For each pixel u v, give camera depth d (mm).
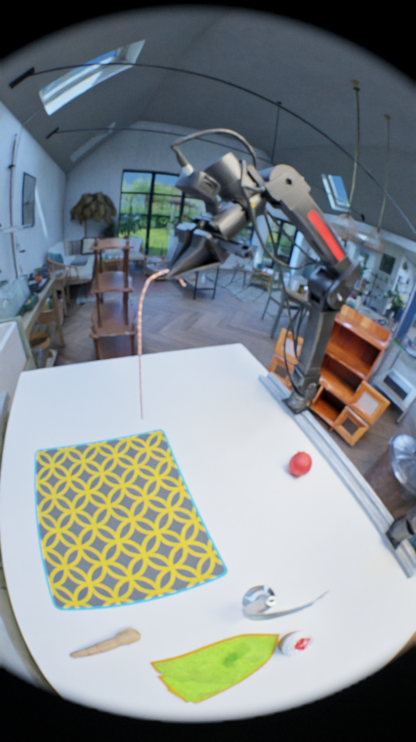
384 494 848
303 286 2447
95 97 1167
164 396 650
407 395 1786
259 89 1528
